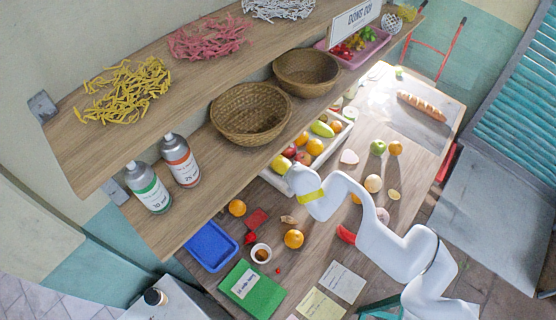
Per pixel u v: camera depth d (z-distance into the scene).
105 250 0.671
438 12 1.775
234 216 1.078
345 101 1.468
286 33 0.515
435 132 1.337
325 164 1.223
